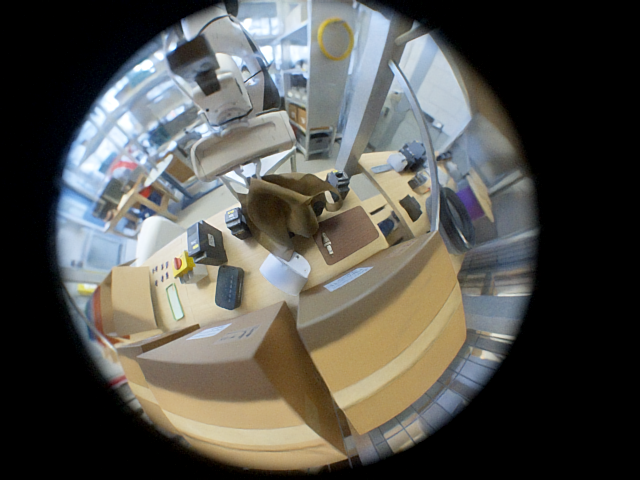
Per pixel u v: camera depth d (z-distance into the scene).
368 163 0.415
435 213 0.177
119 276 0.146
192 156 0.132
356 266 0.306
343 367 0.082
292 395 0.063
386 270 0.144
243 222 0.323
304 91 0.763
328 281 0.295
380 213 1.039
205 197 1.347
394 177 0.392
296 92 0.811
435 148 0.667
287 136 0.159
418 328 0.087
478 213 0.200
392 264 0.151
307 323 0.107
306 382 0.105
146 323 0.169
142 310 0.181
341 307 0.112
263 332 0.122
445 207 0.235
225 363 0.064
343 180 0.342
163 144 0.791
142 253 0.585
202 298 0.299
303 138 1.295
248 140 0.150
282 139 0.160
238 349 0.086
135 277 0.210
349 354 0.089
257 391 0.053
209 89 0.058
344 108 1.411
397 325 0.095
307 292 0.270
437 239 0.132
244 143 0.151
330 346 0.094
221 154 0.149
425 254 0.125
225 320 0.274
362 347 0.090
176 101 0.485
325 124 1.031
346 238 0.361
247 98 0.112
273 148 0.165
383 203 1.082
